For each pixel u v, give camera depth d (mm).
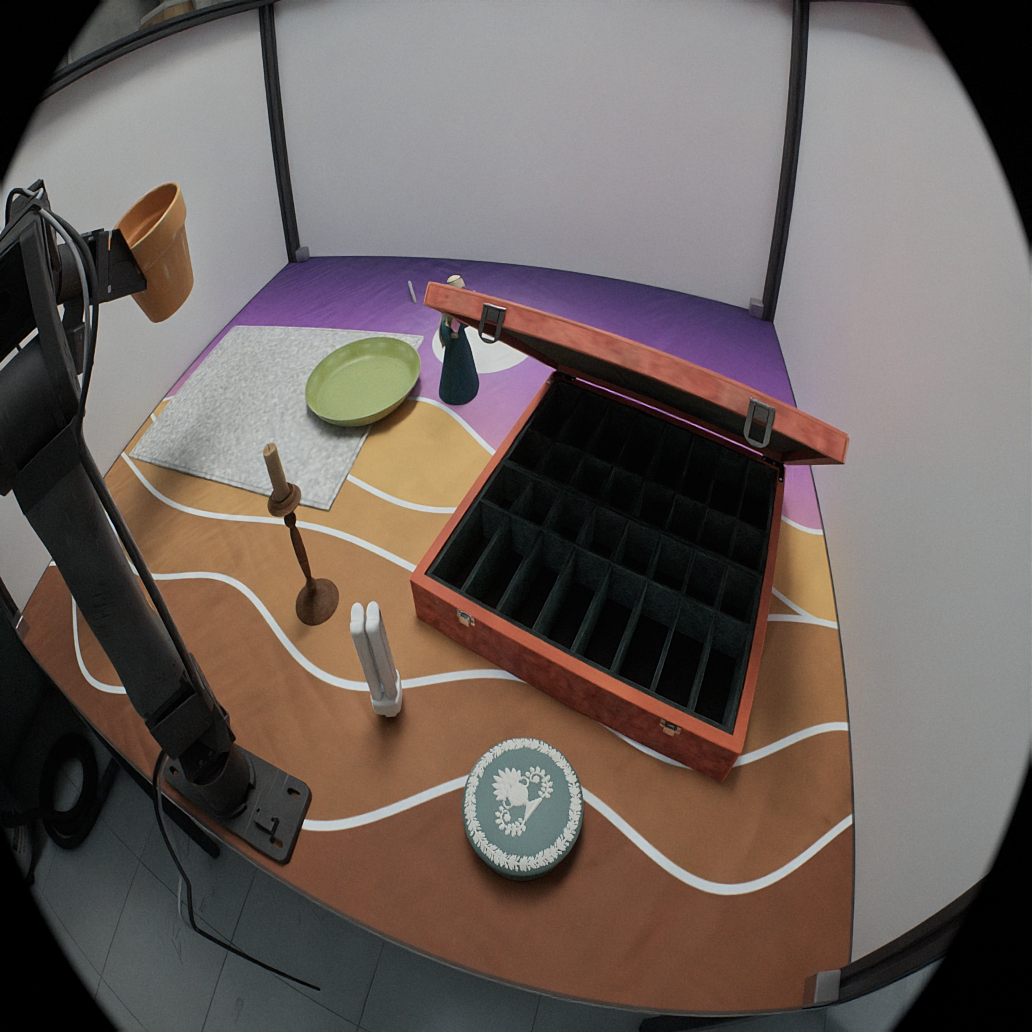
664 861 421
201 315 1005
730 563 565
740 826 432
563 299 1067
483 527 659
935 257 348
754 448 670
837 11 501
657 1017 786
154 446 819
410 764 493
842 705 495
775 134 830
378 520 696
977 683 250
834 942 334
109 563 291
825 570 617
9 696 1147
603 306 1048
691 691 515
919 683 345
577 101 931
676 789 465
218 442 811
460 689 545
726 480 710
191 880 1070
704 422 699
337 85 1013
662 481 719
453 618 558
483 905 407
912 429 414
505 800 422
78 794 1142
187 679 370
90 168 588
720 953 357
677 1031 646
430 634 588
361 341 924
